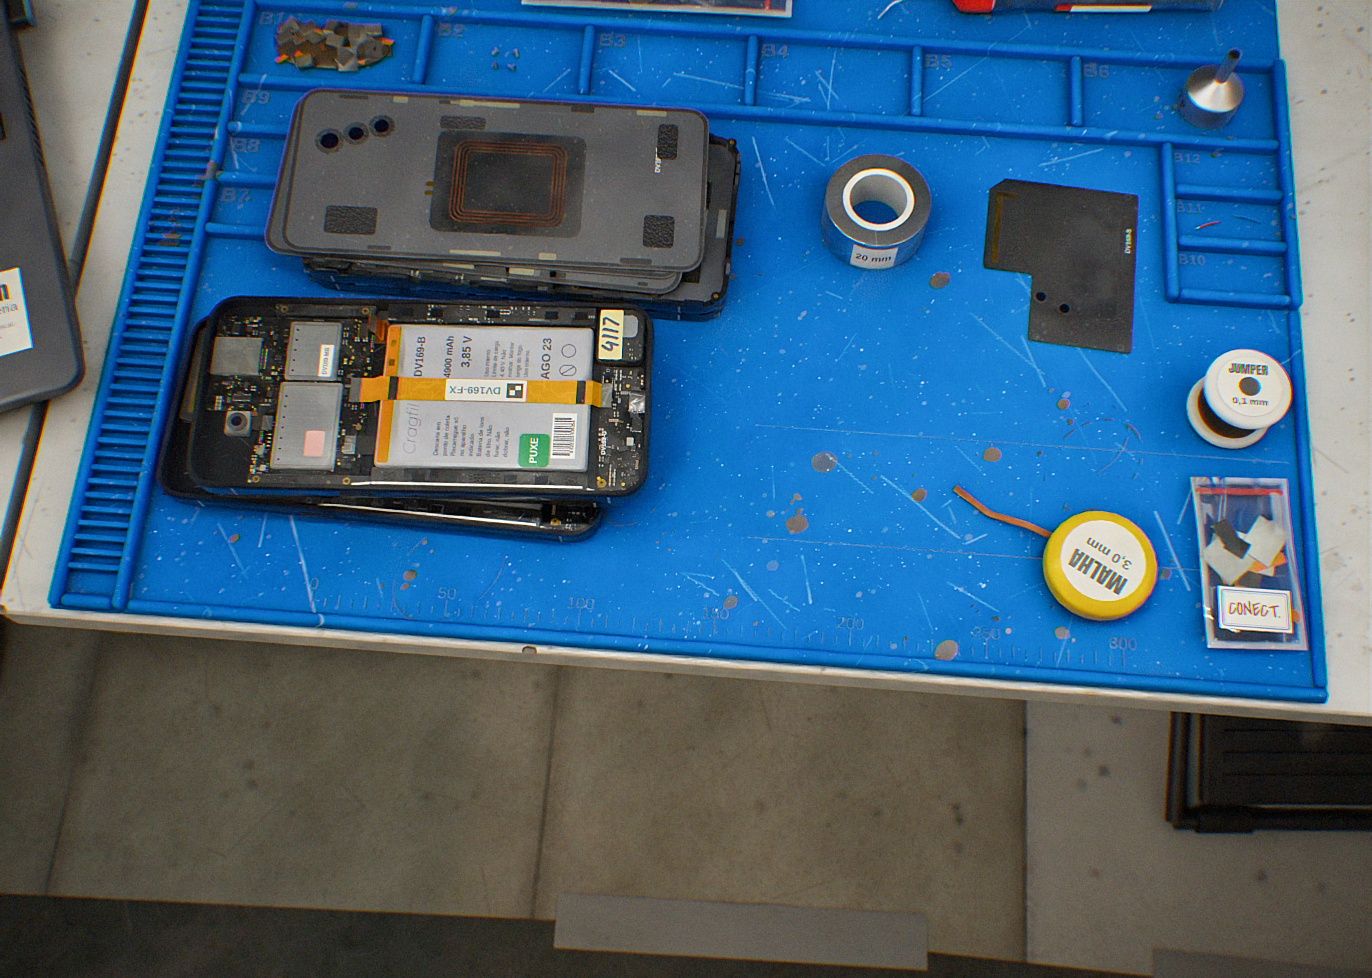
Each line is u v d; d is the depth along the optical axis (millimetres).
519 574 531
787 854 1323
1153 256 576
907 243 560
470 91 596
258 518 539
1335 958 1291
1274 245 571
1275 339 563
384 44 608
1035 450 548
